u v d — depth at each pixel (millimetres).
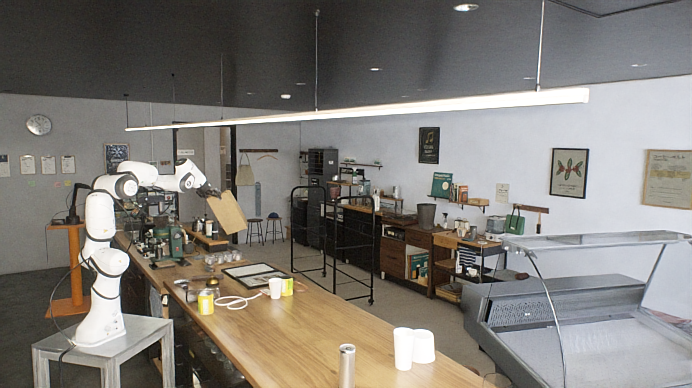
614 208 3922
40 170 6092
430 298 5249
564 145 4255
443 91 4766
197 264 3374
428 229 5366
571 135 4195
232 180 7764
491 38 2334
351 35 2311
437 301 5188
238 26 2165
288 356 1856
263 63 3196
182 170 2319
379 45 2541
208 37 2409
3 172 5859
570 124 4196
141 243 3929
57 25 2210
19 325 4371
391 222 5811
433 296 5207
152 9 1905
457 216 5380
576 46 2499
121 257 1906
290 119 2114
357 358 1847
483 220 5071
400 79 3903
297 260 6870
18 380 3389
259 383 1647
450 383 1667
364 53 2777
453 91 4753
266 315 2285
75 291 4840
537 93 1081
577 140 4151
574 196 4184
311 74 3688
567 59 2883
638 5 1760
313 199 7545
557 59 2887
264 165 8017
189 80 4190
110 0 1792
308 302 2477
